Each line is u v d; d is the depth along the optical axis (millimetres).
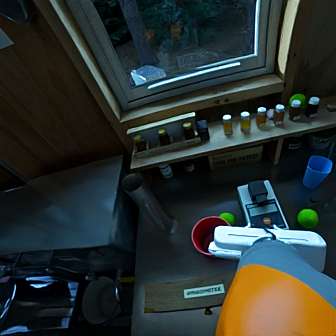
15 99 622
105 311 989
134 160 628
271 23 470
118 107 649
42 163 895
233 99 585
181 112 619
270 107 696
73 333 1197
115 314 909
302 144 655
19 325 954
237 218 553
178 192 681
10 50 506
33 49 506
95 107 678
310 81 618
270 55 536
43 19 456
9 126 710
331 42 525
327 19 483
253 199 508
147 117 628
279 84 542
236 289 156
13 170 784
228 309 136
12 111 658
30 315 947
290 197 541
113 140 809
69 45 437
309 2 393
